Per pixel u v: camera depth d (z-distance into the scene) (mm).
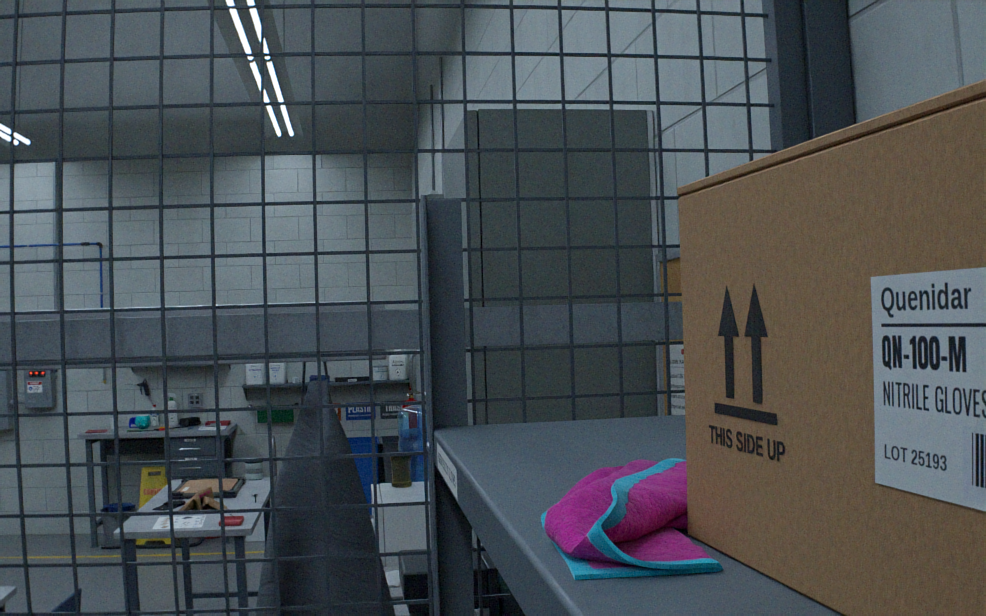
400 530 3312
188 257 954
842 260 299
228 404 8273
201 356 981
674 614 315
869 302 284
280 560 962
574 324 1036
